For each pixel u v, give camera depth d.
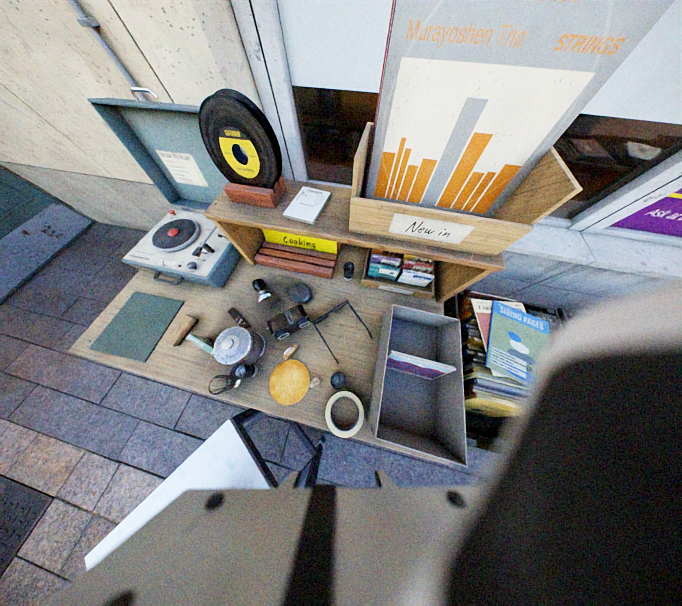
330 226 0.393
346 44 0.569
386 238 0.377
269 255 0.613
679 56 0.457
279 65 0.618
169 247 0.546
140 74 0.587
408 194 0.374
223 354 0.398
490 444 0.545
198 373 0.467
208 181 0.592
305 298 0.543
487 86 0.237
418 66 0.237
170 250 0.549
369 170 0.354
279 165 0.380
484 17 0.198
